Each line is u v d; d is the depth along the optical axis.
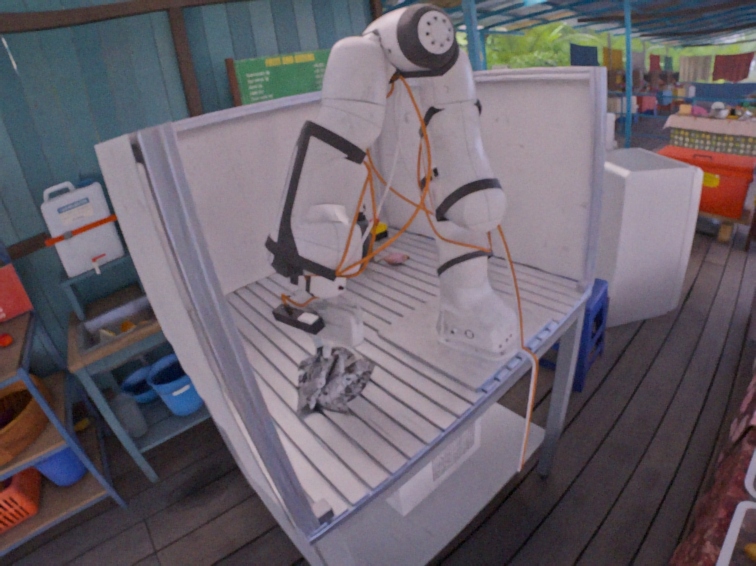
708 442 1.350
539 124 0.997
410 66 0.616
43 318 1.727
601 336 1.983
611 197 1.955
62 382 1.609
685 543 0.841
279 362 0.955
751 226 2.569
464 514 1.151
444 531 1.108
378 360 0.913
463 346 0.876
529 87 0.971
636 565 1.022
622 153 2.143
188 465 1.733
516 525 1.280
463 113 0.684
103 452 1.639
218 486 1.612
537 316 0.946
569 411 1.721
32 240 1.579
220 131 1.168
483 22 7.299
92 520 1.427
